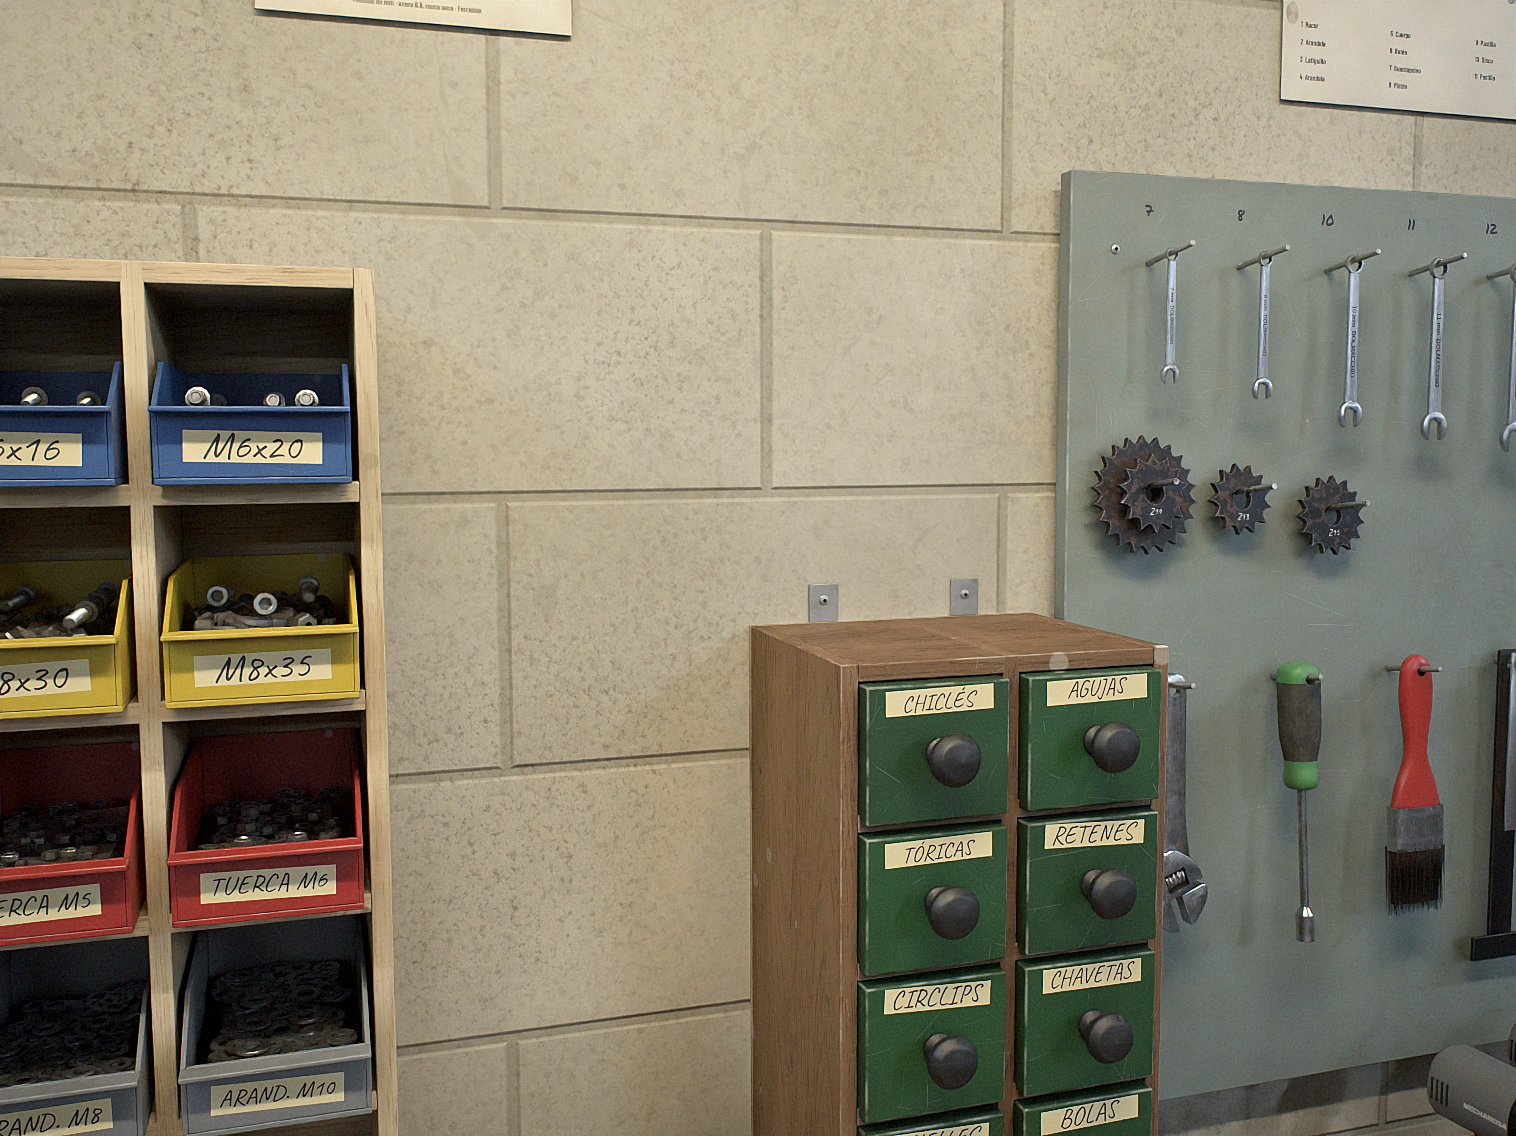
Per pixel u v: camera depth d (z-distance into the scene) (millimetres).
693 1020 1071
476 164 969
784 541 1062
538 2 968
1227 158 1155
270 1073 783
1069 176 1081
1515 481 1239
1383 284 1178
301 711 800
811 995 945
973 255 1091
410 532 975
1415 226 1183
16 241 885
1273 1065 1209
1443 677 1232
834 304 1059
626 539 1024
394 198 954
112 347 904
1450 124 1222
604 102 993
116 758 916
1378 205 1169
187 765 852
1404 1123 1299
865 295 1066
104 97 894
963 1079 875
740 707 1062
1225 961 1185
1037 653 917
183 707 756
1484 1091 1103
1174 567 1137
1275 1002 1205
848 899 888
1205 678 1155
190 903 763
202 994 888
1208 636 1152
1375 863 1226
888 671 884
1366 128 1195
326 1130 988
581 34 984
